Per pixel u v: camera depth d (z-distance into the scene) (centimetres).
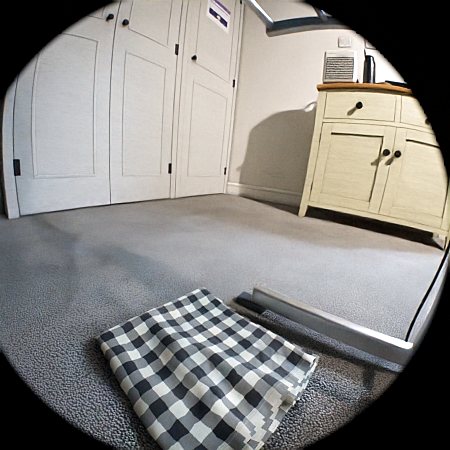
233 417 20.4
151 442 18.4
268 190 182.3
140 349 29.4
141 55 108.6
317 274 59.1
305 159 160.5
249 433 18.8
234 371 26.3
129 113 113.7
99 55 91.8
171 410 21.0
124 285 46.4
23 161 80.6
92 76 92.8
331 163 118.2
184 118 146.1
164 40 116.3
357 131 106.0
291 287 51.5
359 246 86.0
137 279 49.3
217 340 32.7
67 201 100.0
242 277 54.4
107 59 95.4
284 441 19.1
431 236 115.9
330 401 23.8
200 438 18.4
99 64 93.3
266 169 181.5
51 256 55.1
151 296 43.6
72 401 21.2
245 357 29.9
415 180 93.5
